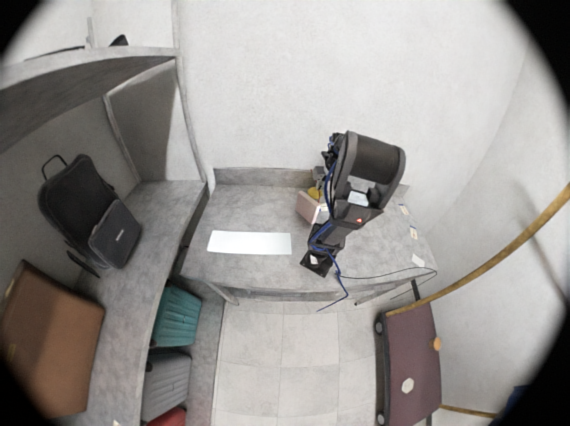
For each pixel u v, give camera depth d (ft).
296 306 3.600
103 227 0.930
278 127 1.871
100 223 0.907
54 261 0.608
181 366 1.631
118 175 1.919
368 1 0.474
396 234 1.871
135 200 2.044
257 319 3.344
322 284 1.461
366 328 2.971
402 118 1.483
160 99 1.484
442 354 1.308
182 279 3.574
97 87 0.635
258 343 2.895
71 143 0.827
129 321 0.852
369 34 0.807
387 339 2.153
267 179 2.432
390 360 1.752
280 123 1.828
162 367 1.193
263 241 1.822
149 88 1.325
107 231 0.970
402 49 0.800
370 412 1.140
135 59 0.566
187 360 1.901
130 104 1.426
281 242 1.817
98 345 0.518
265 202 2.276
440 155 1.688
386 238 1.832
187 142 2.031
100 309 0.754
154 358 1.250
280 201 2.296
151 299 1.078
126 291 1.059
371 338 2.738
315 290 1.472
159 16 0.586
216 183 2.534
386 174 0.516
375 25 0.692
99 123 1.233
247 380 2.170
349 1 0.544
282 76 1.381
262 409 1.594
